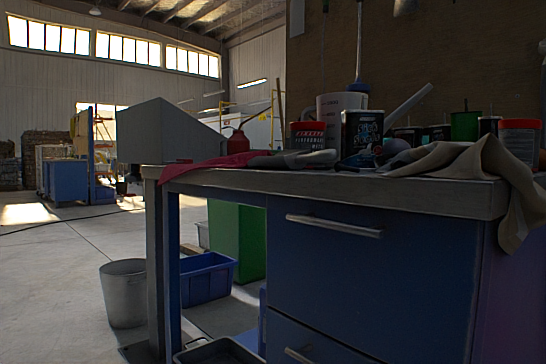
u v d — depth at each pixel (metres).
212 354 1.130
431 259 0.415
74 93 16.262
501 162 0.345
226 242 2.362
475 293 0.379
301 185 0.522
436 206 0.369
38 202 6.476
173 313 1.068
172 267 1.057
